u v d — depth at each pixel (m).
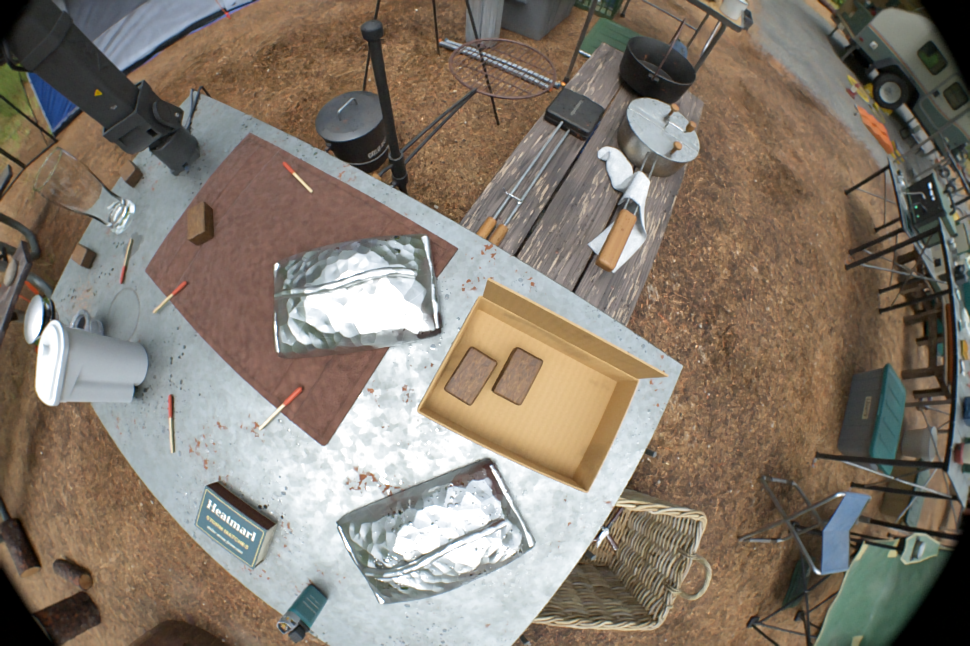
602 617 0.609
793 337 1.158
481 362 0.299
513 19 1.426
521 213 0.700
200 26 1.539
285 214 0.348
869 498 0.572
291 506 0.277
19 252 0.617
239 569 0.250
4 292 0.569
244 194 0.353
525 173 0.702
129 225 0.341
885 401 0.854
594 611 0.638
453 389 0.292
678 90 0.719
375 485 0.290
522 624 0.256
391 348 0.323
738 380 1.098
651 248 0.699
